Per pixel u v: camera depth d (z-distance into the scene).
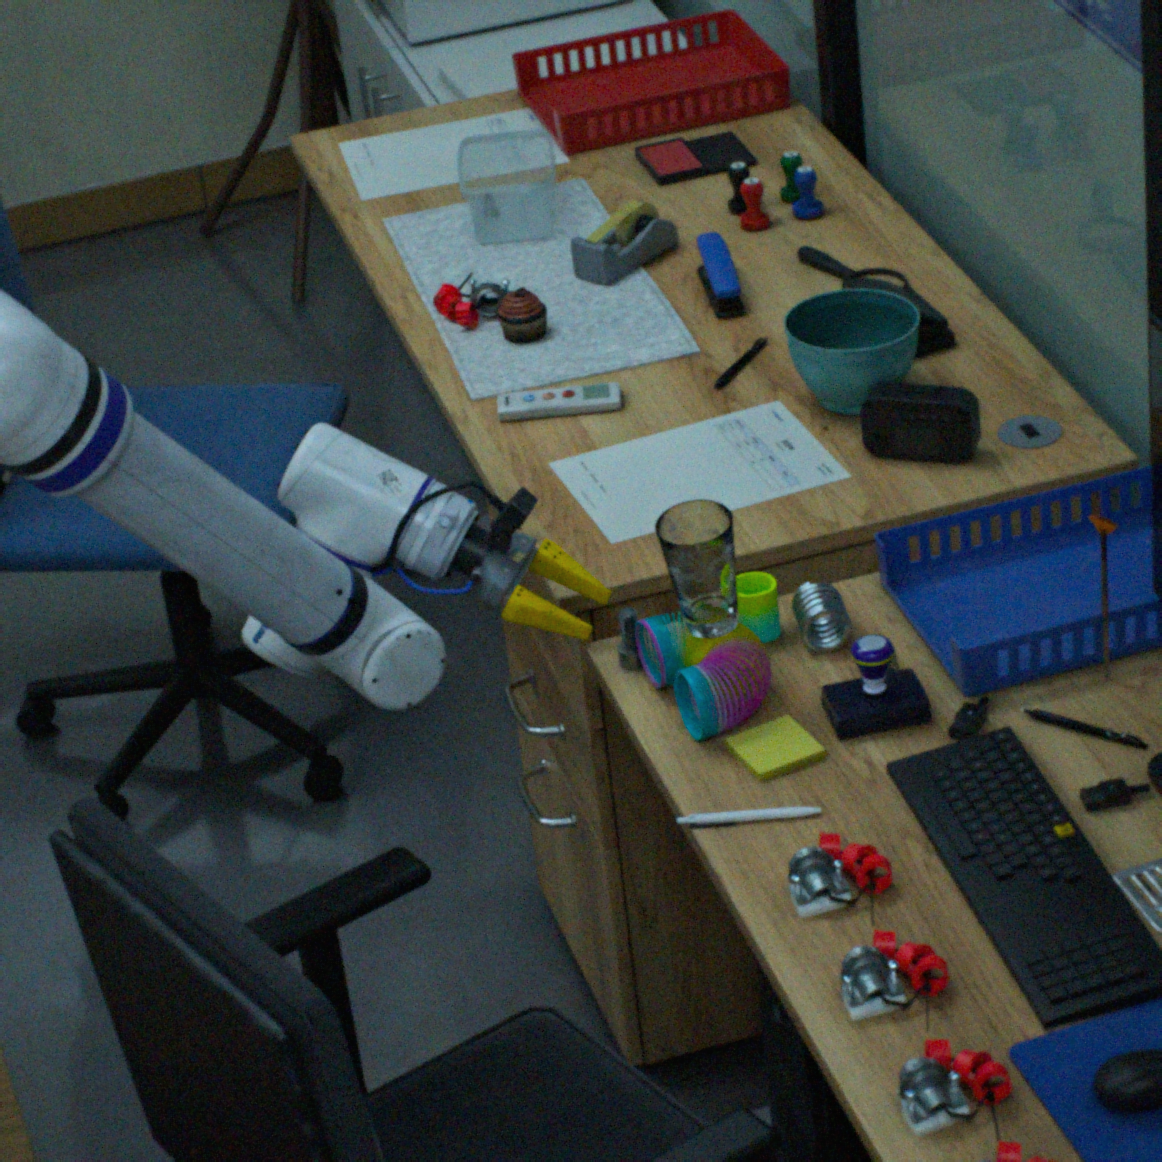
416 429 5.556
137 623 5.124
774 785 3.335
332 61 6.091
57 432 3.051
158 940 2.862
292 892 4.491
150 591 5.201
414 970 4.318
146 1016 3.016
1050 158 3.963
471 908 4.419
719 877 3.216
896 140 4.511
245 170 6.180
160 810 4.688
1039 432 3.874
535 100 4.844
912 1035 2.983
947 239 4.406
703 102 4.776
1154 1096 2.836
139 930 2.896
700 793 3.336
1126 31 3.637
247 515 3.242
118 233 6.346
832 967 3.078
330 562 3.336
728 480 3.857
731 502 3.814
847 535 3.745
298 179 6.406
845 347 4.027
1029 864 3.154
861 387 3.906
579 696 3.799
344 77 6.139
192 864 4.569
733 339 4.154
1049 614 3.539
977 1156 2.836
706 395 4.038
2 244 4.626
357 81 5.734
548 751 4.081
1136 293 3.830
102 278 6.184
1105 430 3.866
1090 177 3.881
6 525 4.498
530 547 3.551
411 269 4.409
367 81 5.635
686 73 4.872
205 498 3.197
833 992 3.047
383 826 4.599
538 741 4.133
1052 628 3.410
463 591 3.467
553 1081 3.383
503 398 4.050
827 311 4.012
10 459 3.069
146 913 2.883
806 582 3.773
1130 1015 2.966
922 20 4.318
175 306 6.049
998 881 3.141
